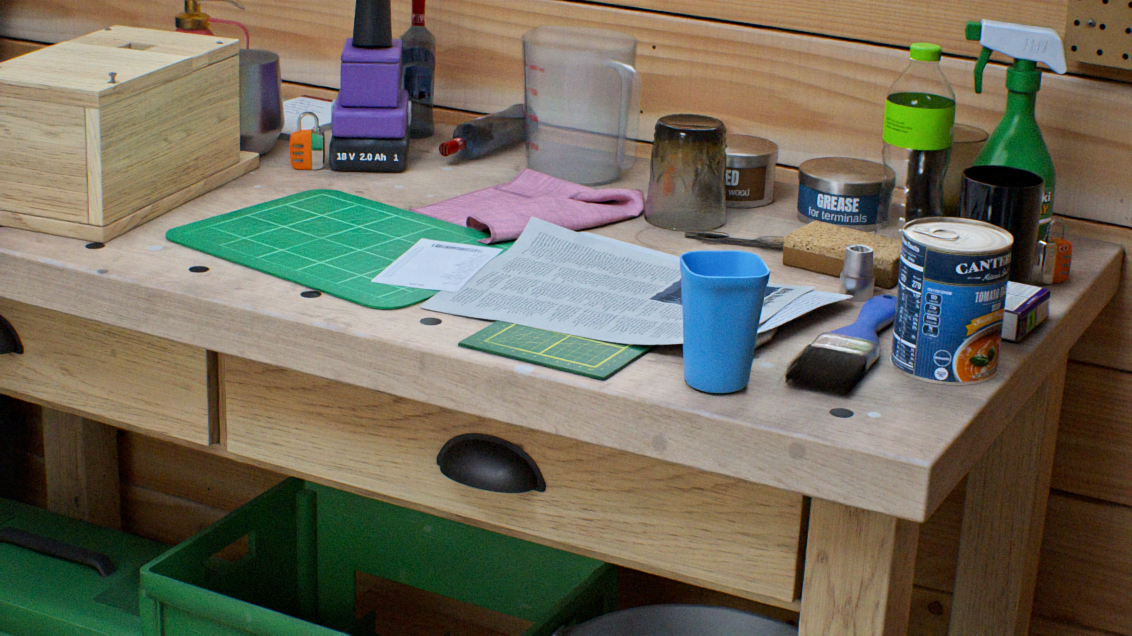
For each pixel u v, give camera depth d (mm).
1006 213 1737
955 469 1504
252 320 1694
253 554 2183
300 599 2277
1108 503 2058
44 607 2108
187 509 2661
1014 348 1667
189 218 1917
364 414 1738
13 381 1934
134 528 2720
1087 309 1845
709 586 1641
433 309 1699
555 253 1841
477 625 2400
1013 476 1971
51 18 2525
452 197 2007
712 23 2102
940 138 1825
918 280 1570
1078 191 1968
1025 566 2001
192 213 1932
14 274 1812
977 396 1563
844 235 1847
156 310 1742
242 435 1812
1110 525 2054
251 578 2183
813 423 1501
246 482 2596
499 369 1590
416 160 2134
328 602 2280
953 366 1578
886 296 1739
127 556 2224
